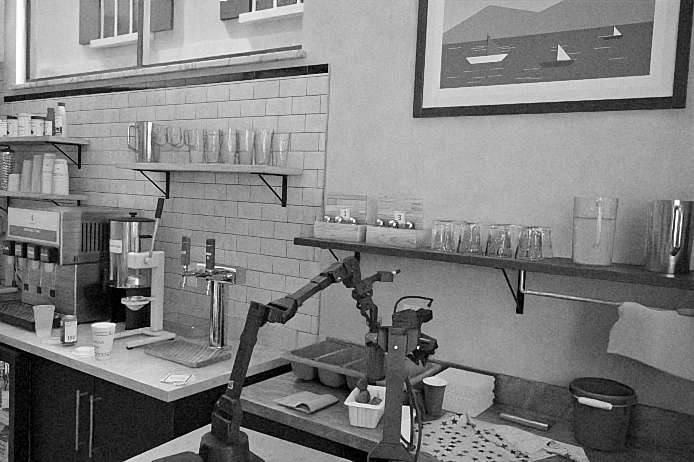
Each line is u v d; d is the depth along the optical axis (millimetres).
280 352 2621
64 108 3431
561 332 1998
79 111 3543
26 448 2678
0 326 2852
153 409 2174
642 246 1852
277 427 1952
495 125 2106
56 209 2917
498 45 2077
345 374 2086
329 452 1834
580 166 1948
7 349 2660
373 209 2402
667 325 1560
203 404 2208
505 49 2064
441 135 2224
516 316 2083
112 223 2881
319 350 2420
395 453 1338
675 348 1560
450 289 2222
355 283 1809
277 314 1621
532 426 1883
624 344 1642
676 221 1623
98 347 2378
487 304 2142
